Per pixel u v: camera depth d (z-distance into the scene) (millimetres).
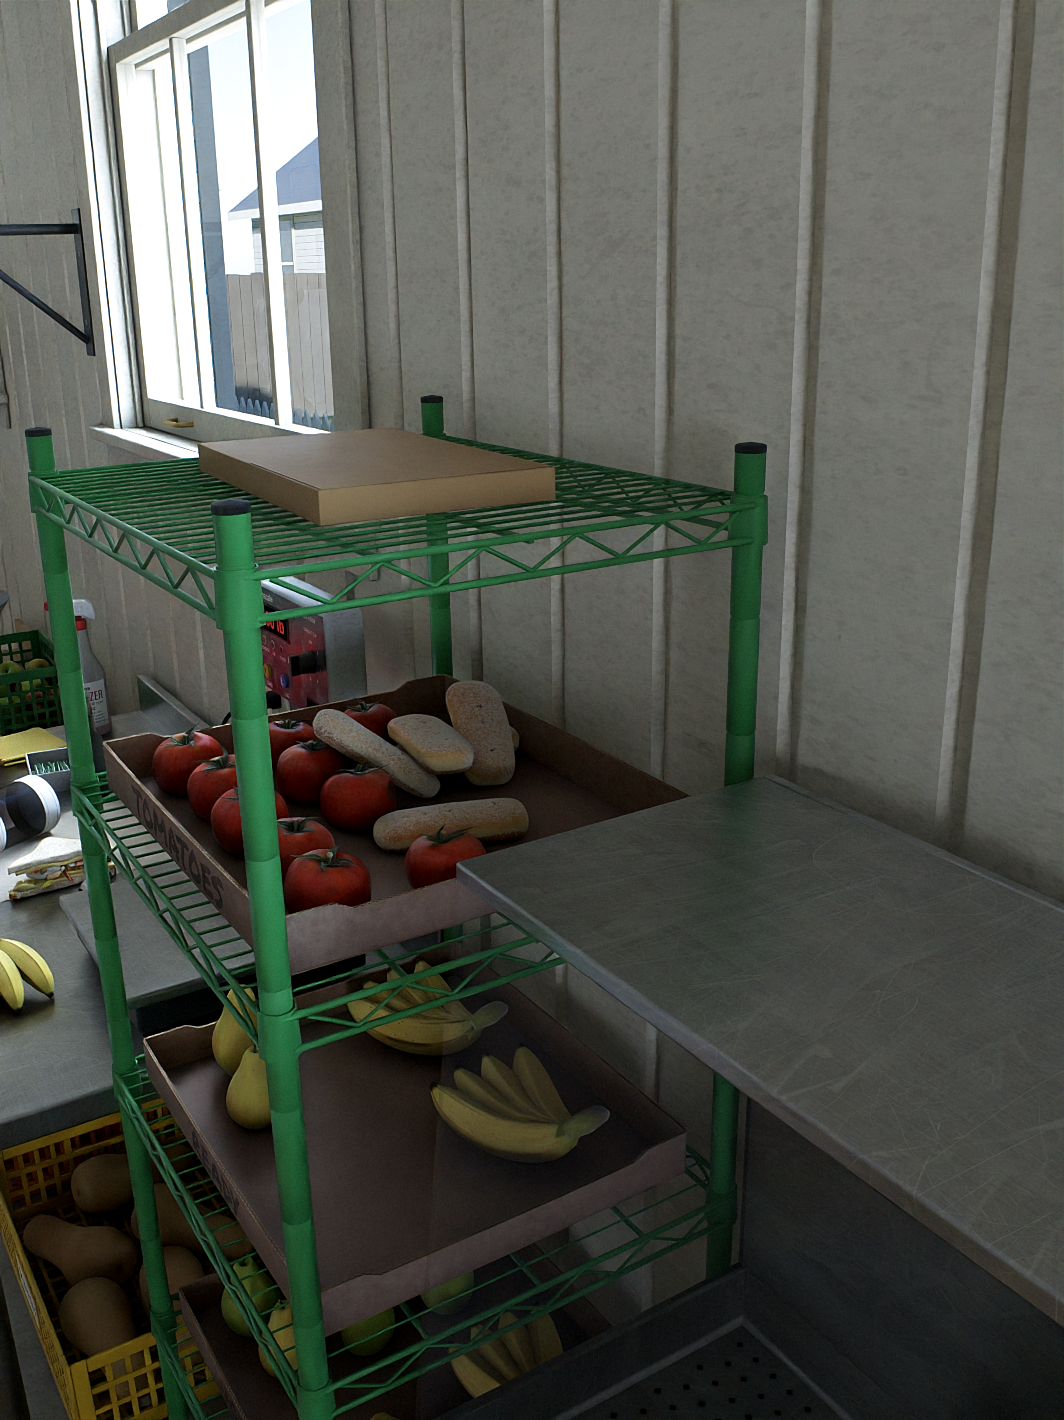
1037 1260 542
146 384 2633
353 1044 1500
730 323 1085
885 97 905
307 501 979
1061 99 792
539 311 1320
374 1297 1101
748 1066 682
